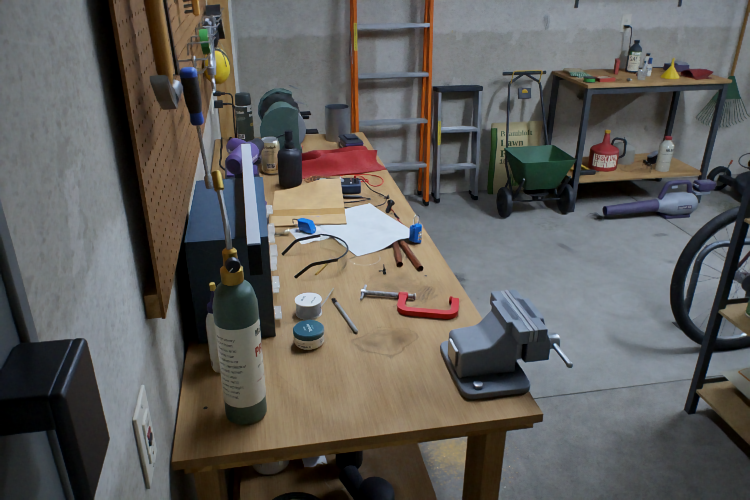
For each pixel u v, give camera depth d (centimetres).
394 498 171.8
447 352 121.2
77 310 57.6
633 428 234.6
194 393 112.1
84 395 18.6
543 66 430.6
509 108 417.9
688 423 237.2
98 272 65.7
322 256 161.6
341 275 152.3
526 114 443.5
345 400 110.5
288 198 196.8
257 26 386.0
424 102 422.0
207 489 103.0
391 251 164.4
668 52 443.1
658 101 458.1
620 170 436.0
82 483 18.1
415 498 171.8
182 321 124.7
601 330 294.4
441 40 410.3
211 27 175.9
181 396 111.4
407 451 187.7
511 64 425.9
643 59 441.9
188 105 114.1
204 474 101.5
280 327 131.5
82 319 58.9
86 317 60.2
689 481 211.4
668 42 439.9
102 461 19.9
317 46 397.6
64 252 55.2
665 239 386.0
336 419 106.1
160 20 82.2
